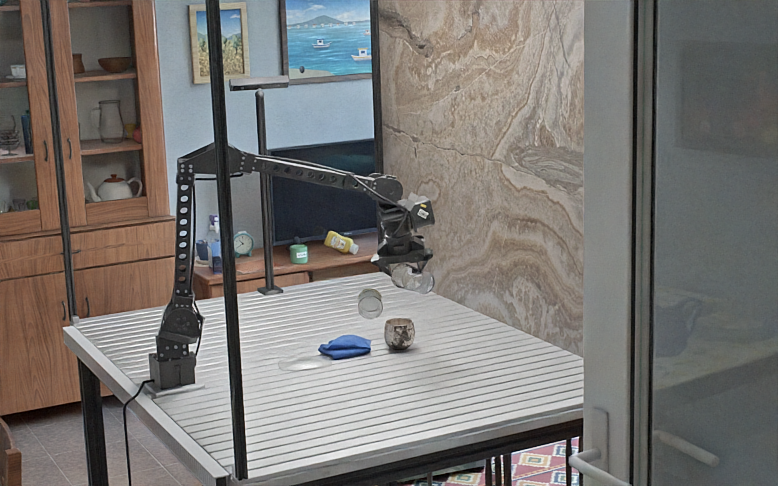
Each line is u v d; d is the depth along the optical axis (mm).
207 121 5629
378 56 3849
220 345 3302
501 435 2714
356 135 5987
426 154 3675
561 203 3106
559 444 4794
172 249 5222
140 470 4689
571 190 3062
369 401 2854
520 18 3158
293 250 5516
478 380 2975
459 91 3465
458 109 3482
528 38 3139
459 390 2907
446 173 3586
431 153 3648
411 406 2815
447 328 3385
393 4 3733
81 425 5163
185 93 5558
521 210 3268
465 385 2939
